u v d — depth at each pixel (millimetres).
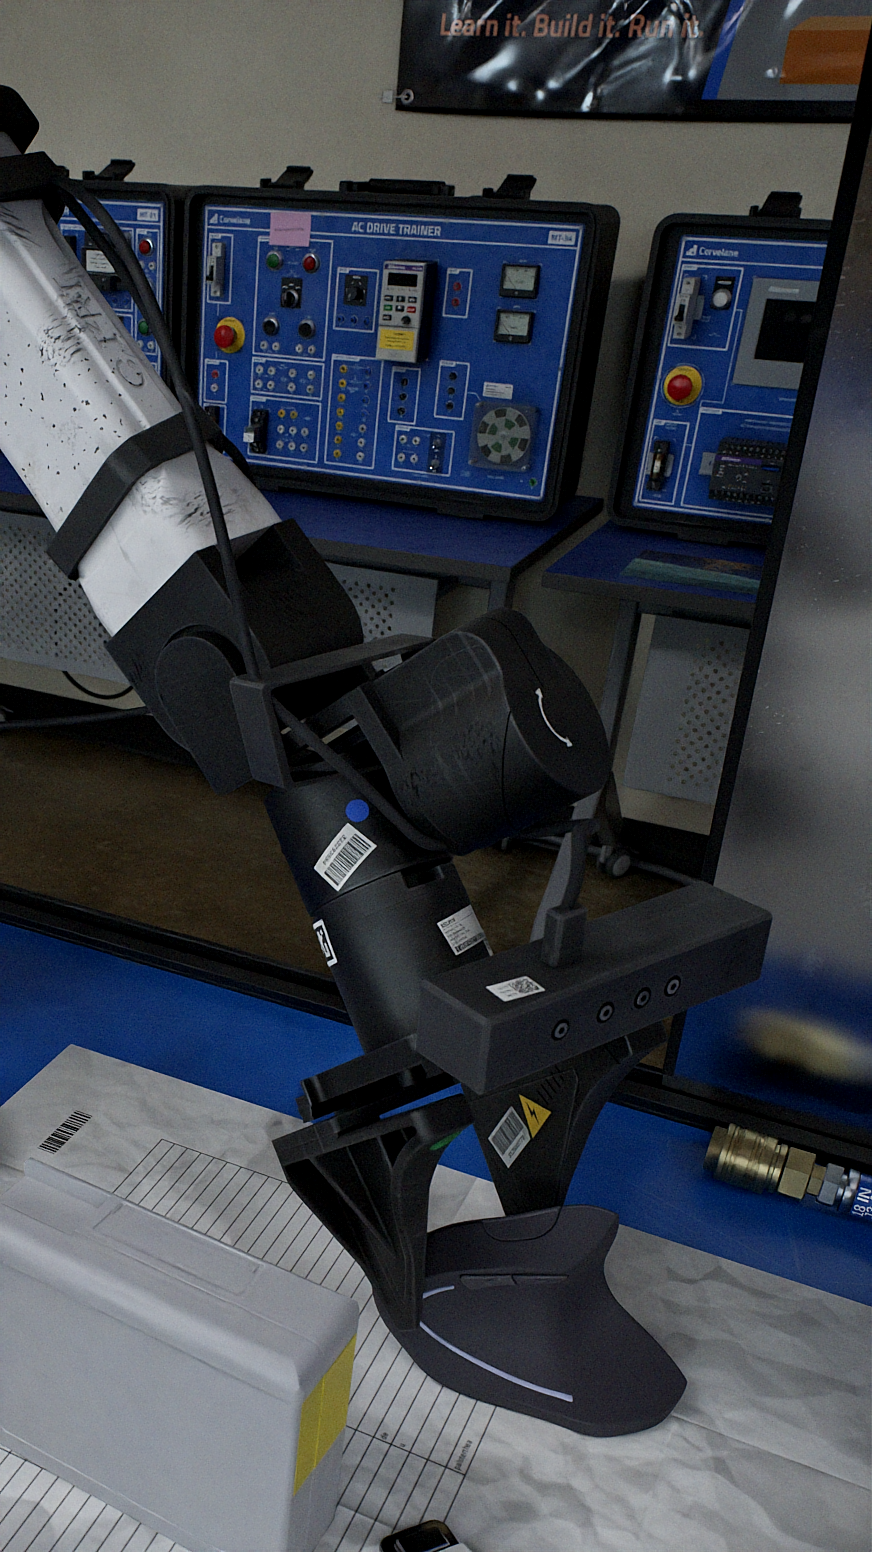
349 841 510
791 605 515
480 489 2528
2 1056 734
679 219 2234
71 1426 487
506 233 2330
